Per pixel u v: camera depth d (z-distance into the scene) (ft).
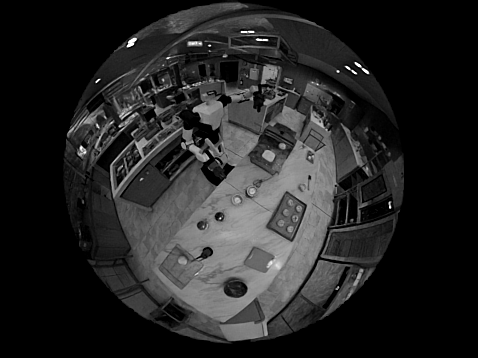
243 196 2.757
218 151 3.808
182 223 4.710
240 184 2.939
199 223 2.026
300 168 3.294
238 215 2.487
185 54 4.670
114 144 5.387
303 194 2.773
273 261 1.767
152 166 3.870
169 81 18.609
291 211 2.495
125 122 6.056
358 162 3.709
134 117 6.146
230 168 5.949
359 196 2.682
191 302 1.000
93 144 4.582
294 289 2.463
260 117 6.955
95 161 3.395
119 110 11.070
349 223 2.715
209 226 2.310
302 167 3.322
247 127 8.599
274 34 1.451
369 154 3.407
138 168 3.089
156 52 2.103
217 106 2.413
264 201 2.686
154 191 4.615
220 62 13.276
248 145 7.724
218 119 2.741
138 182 3.408
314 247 3.813
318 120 5.784
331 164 7.229
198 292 1.254
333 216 4.689
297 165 3.359
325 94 8.150
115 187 2.529
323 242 3.861
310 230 4.442
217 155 4.091
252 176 3.081
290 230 2.105
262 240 2.137
